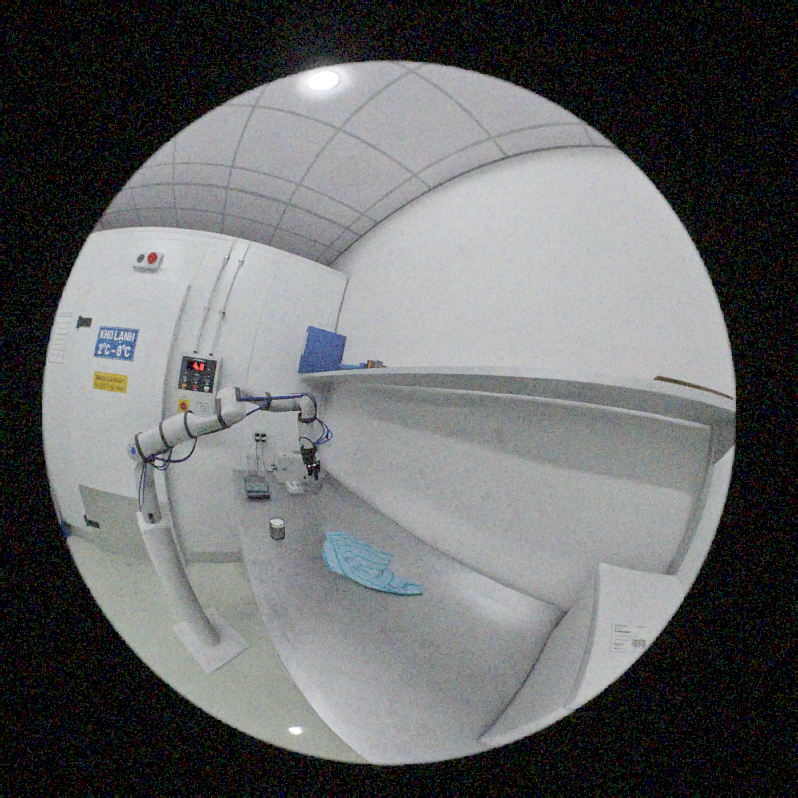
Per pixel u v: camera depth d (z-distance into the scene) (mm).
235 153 391
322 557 668
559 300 488
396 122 399
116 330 466
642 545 205
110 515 426
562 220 407
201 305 943
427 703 146
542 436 533
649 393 172
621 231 225
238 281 1075
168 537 420
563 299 476
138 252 412
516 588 481
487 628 375
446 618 436
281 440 1472
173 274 726
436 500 799
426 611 469
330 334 1408
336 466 1421
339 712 108
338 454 1412
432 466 835
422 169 774
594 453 402
